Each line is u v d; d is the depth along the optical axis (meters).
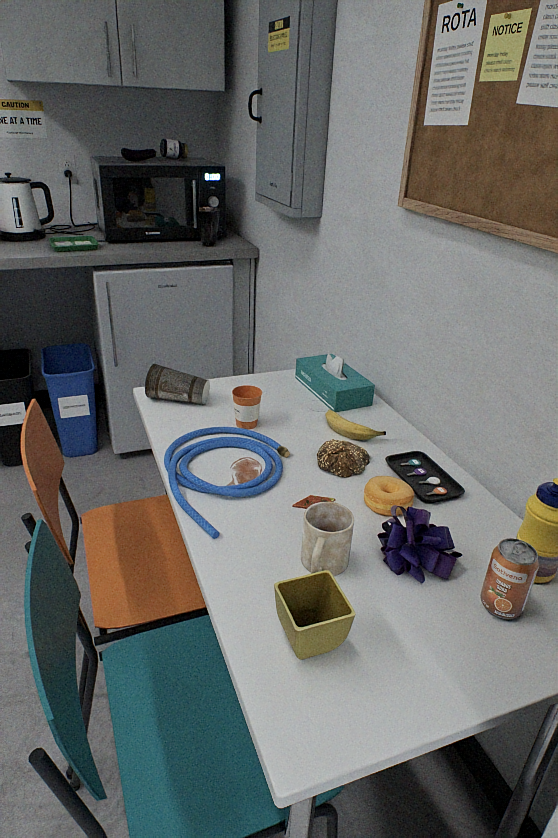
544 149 0.936
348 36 1.476
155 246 2.269
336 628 0.758
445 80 1.134
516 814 1.094
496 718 0.734
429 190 1.230
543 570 0.927
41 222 2.330
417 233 1.314
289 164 1.690
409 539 0.893
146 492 2.358
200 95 2.550
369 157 1.461
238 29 2.212
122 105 2.463
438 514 1.096
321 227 1.773
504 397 1.122
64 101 2.383
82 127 2.448
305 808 0.771
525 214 0.992
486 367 1.158
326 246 1.759
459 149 1.125
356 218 1.565
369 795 1.347
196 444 1.258
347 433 1.325
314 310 1.907
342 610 0.789
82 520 1.497
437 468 1.219
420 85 1.205
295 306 2.057
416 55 1.231
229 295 2.367
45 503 1.122
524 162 0.979
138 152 2.274
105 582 1.316
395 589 0.920
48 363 2.617
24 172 2.450
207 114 2.595
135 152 2.256
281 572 0.943
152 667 1.124
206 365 2.478
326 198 1.715
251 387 1.366
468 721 0.724
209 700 1.072
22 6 1.943
